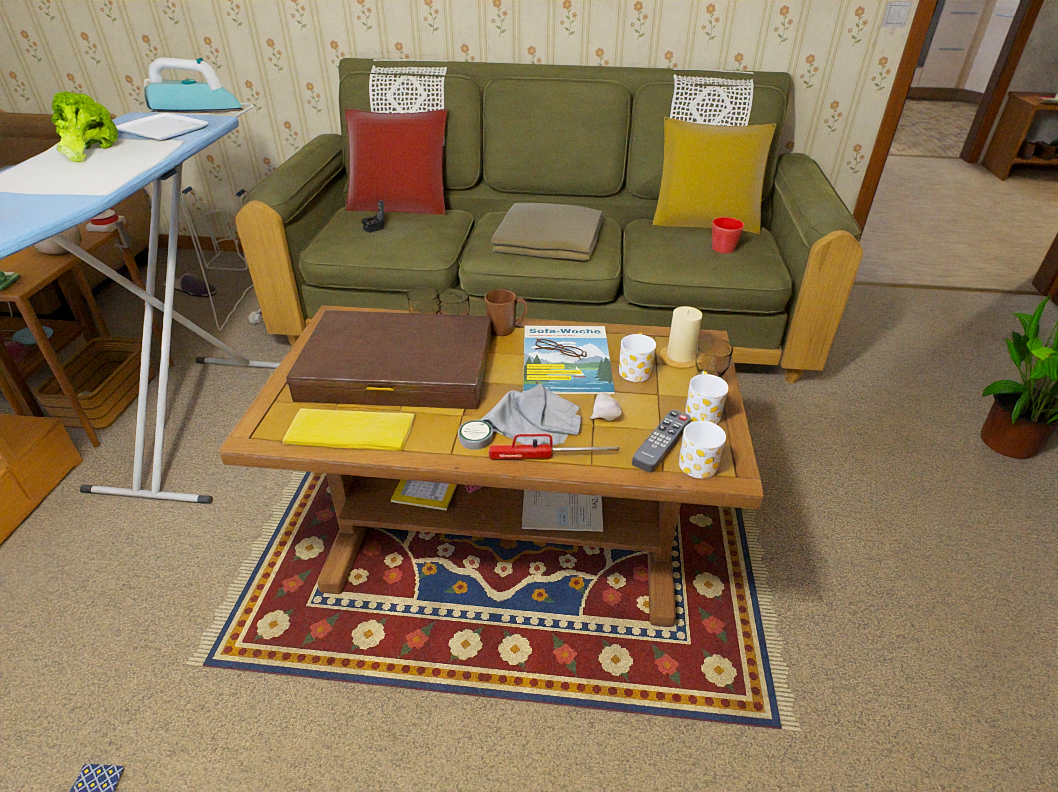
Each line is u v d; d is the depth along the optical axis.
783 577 1.779
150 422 2.261
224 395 2.382
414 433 1.427
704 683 1.535
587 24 2.544
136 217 2.912
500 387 1.559
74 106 1.662
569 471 1.339
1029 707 1.504
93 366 2.386
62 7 2.707
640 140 2.555
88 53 2.805
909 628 1.661
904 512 1.967
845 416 2.319
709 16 2.485
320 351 1.545
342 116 2.644
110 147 1.769
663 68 2.538
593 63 2.623
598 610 1.686
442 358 1.527
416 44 2.650
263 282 2.382
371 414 1.464
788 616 1.685
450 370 1.490
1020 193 4.008
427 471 1.348
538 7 2.527
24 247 1.343
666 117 2.474
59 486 2.021
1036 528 1.922
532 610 1.685
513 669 1.558
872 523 1.932
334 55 2.707
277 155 2.986
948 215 3.732
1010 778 1.384
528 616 1.671
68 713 1.475
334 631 1.633
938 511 1.971
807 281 2.159
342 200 2.805
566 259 2.305
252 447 1.387
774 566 1.808
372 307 2.430
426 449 1.388
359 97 2.587
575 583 1.750
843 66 2.537
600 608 1.691
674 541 1.865
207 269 3.144
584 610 1.686
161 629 1.641
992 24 5.260
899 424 2.287
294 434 1.404
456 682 1.532
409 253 2.331
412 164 2.512
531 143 2.584
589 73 2.542
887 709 1.497
